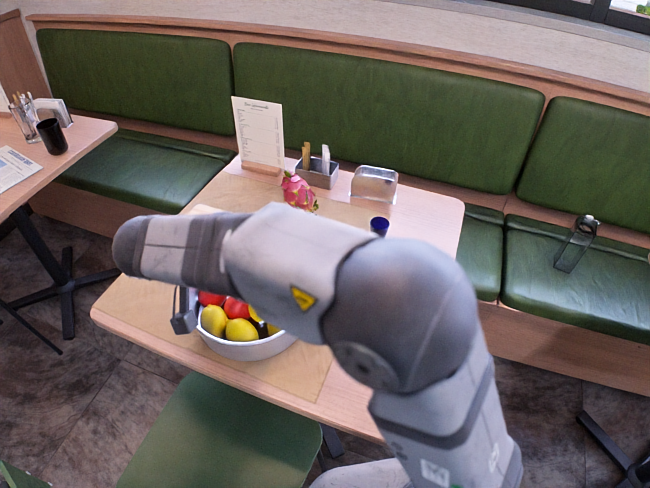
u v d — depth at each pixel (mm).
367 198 1065
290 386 686
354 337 198
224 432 905
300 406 662
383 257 208
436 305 191
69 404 1358
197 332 757
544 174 1355
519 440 1314
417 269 199
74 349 1524
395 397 221
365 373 209
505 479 287
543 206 1437
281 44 1420
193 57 1540
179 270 301
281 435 905
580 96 1183
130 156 1718
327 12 1302
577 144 1252
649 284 1243
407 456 268
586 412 1346
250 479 832
